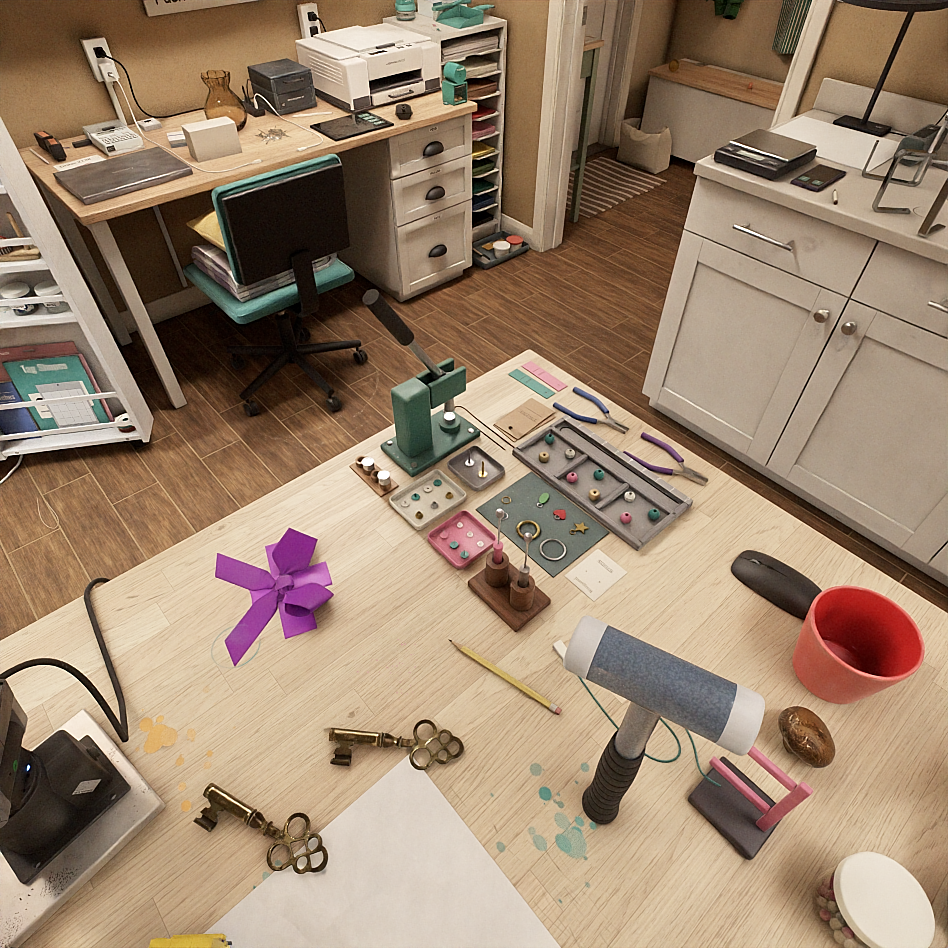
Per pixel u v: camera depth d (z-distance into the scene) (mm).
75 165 2033
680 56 3954
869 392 1679
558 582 799
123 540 1955
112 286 2564
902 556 1917
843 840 606
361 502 887
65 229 2269
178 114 2355
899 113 1815
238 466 2172
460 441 955
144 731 670
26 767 546
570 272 3070
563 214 3151
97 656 728
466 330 2734
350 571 808
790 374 1815
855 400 1718
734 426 2065
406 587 792
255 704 690
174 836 604
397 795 628
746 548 837
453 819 613
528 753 656
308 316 2799
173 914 563
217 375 2511
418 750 658
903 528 1788
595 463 933
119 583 795
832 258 1578
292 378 2501
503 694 699
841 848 601
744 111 3475
